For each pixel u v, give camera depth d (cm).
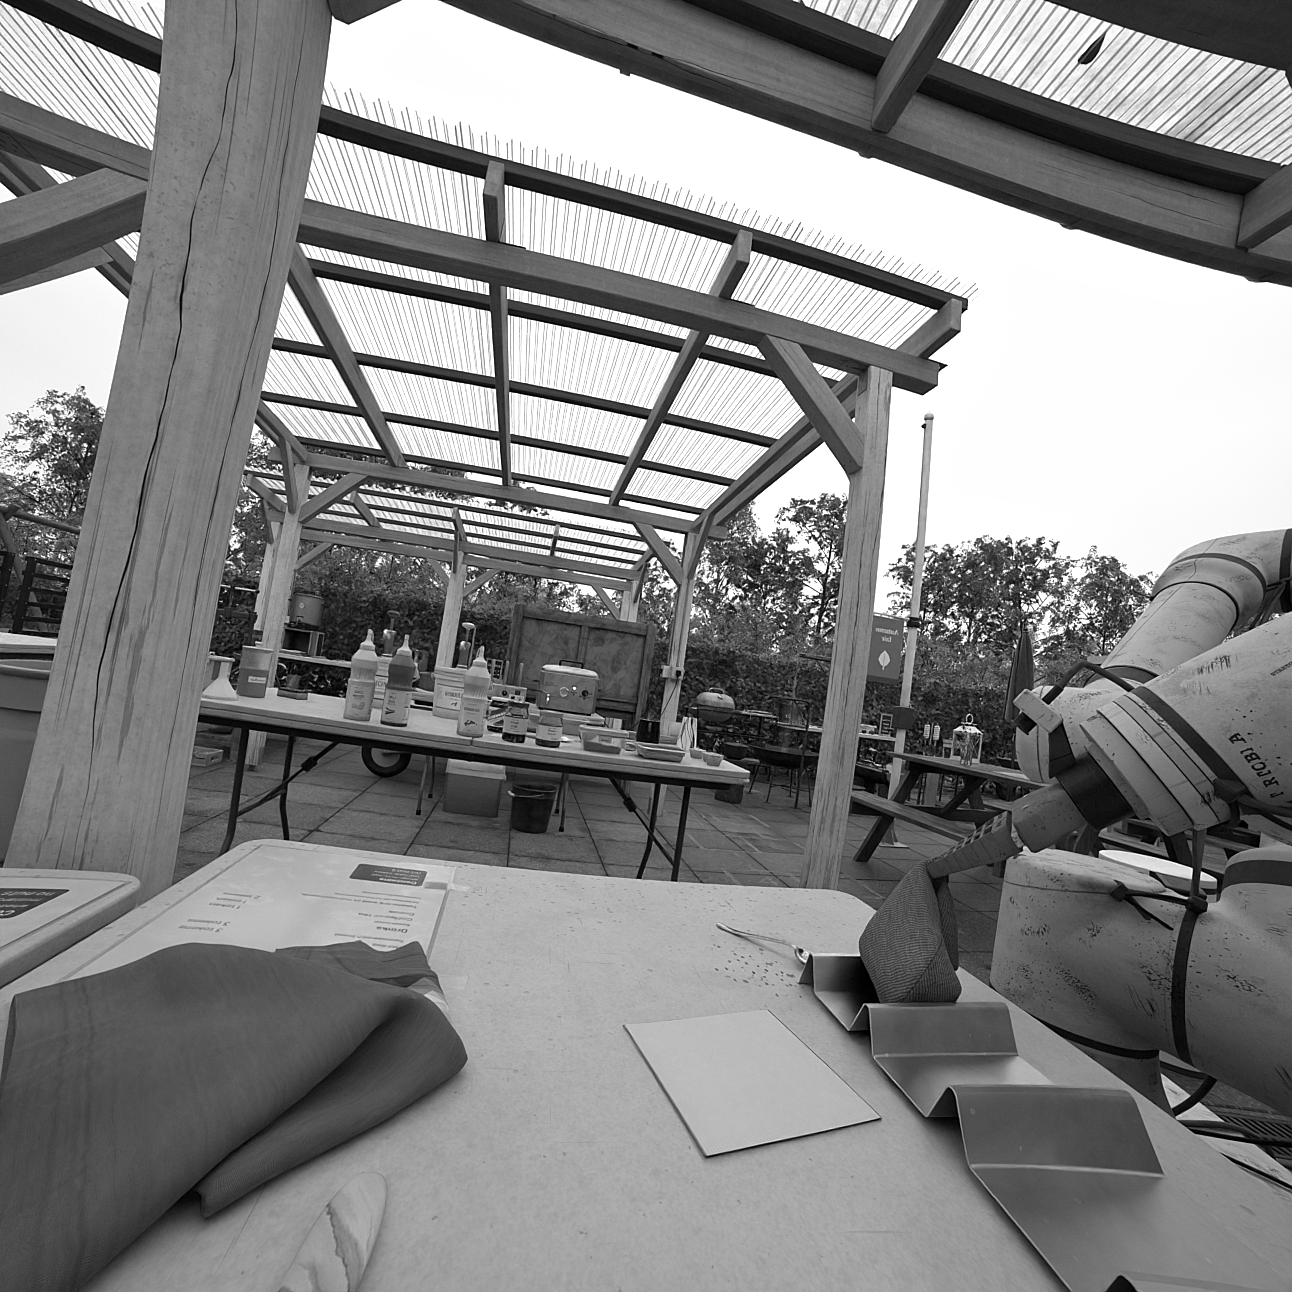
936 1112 32.0
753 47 113.2
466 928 51.1
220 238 57.2
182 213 56.7
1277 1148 151.4
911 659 458.7
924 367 212.0
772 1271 23.0
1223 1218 30.6
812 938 59.3
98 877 48.1
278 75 59.6
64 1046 29.0
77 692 53.3
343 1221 21.6
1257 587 73.0
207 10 58.1
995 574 2737.0
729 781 196.2
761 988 47.2
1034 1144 30.2
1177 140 129.2
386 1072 28.8
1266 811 34.7
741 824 464.0
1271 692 34.2
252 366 62.9
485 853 302.0
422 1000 31.7
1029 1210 27.2
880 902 302.4
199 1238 21.8
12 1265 19.7
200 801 300.2
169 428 55.7
